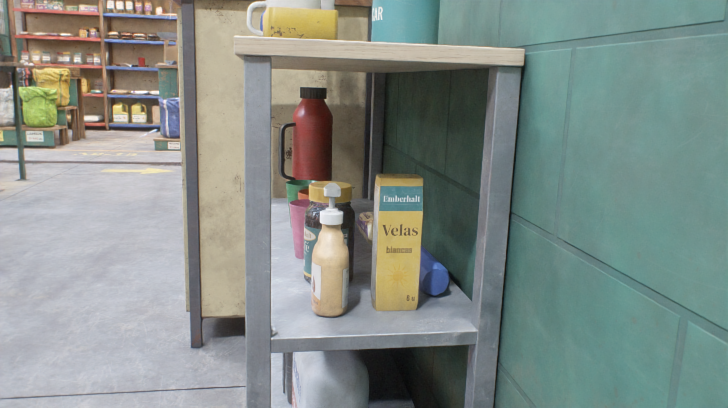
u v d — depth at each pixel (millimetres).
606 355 524
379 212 774
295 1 869
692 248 418
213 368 1555
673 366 438
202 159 1574
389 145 1464
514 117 700
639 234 478
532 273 671
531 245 674
